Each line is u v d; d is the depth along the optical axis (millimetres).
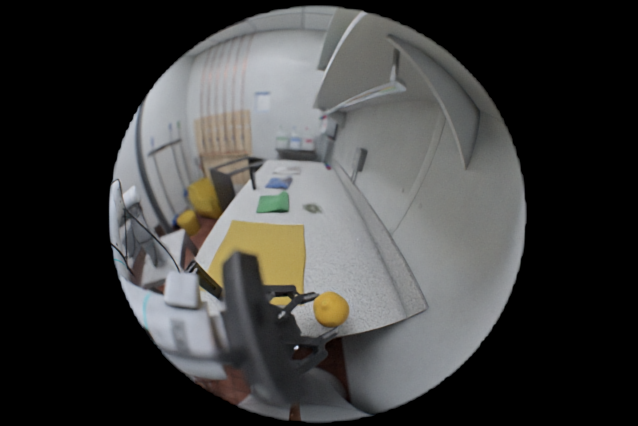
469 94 58
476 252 131
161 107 529
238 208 546
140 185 659
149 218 866
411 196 320
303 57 955
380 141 463
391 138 393
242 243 401
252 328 57
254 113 1366
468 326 85
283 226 492
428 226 261
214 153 1528
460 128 109
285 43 771
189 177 1506
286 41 749
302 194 708
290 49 852
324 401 156
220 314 97
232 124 1387
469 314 99
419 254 281
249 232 444
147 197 813
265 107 1338
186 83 712
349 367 495
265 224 487
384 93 130
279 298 285
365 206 565
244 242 406
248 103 1265
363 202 585
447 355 85
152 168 784
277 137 1501
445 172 209
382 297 309
